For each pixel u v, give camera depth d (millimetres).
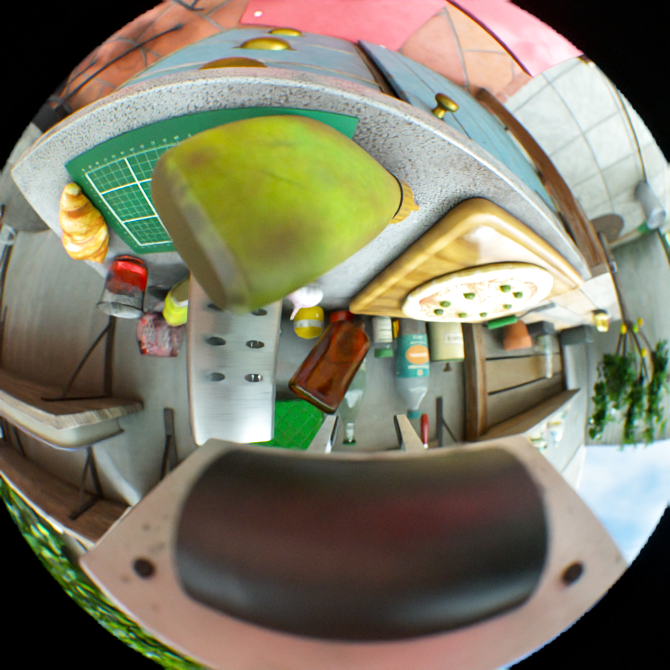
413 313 434
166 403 433
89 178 78
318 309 493
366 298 390
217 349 134
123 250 199
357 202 94
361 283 380
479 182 145
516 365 822
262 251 65
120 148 73
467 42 210
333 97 87
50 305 309
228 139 58
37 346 267
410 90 180
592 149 353
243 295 67
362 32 271
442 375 696
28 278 246
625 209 525
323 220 80
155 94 50
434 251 232
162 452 403
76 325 355
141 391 414
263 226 65
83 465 286
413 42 288
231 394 136
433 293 328
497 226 172
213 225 56
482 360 681
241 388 140
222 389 133
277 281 72
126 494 329
